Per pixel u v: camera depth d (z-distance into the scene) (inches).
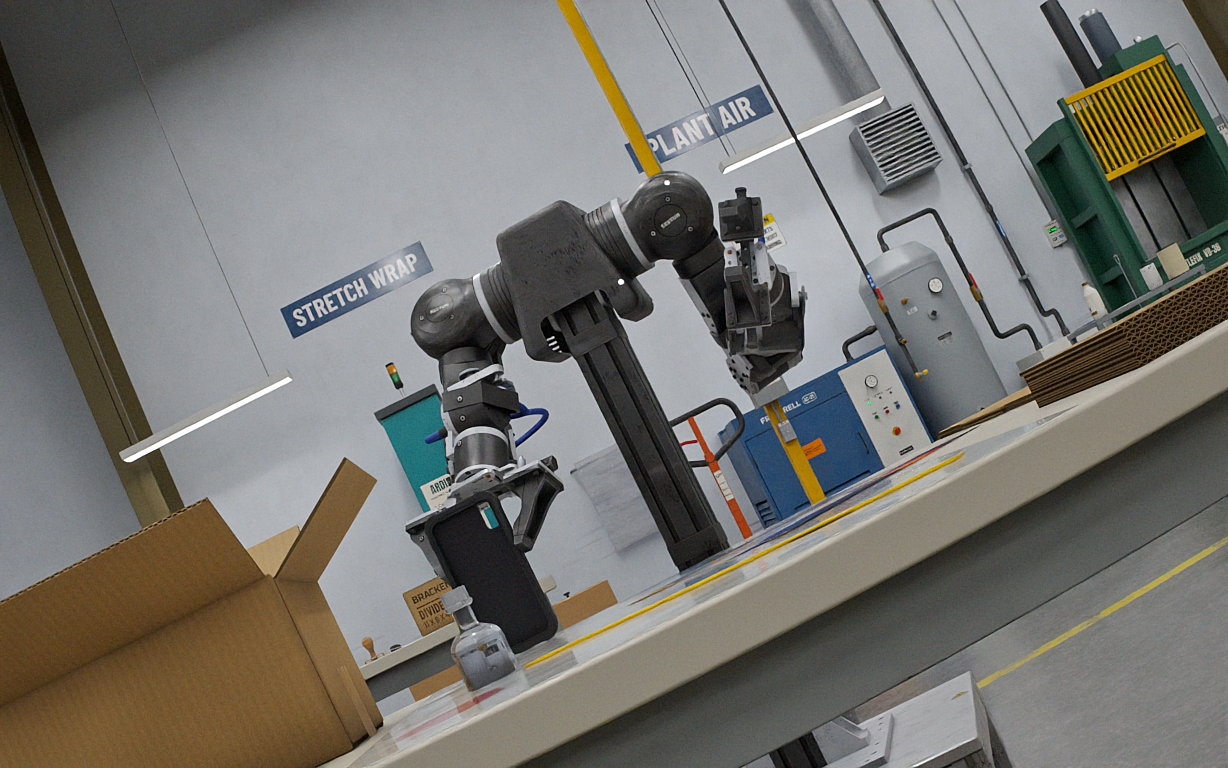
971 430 52.50
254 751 40.97
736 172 415.06
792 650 31.17
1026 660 169.44
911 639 31.31
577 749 30.73
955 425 58.89
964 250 415.39
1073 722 130.10
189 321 403.20
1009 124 420.76
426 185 410.71
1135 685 130.71
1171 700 119.04
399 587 397.12
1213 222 407.23
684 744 30.84
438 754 29.12
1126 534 31.79
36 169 405.69
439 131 412.76
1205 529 188.22
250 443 399.94
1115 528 31.80
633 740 30.80
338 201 409.09
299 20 415.09
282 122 411.17
